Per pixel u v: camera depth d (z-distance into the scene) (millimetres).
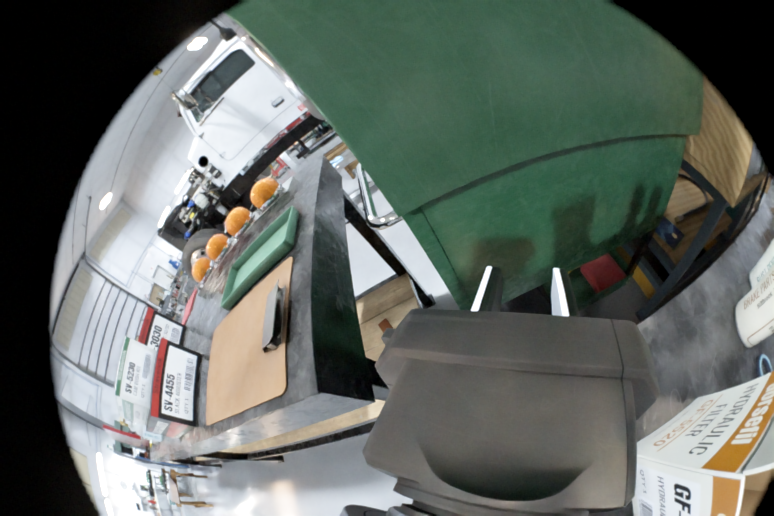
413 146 188
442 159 210
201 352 423
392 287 1072
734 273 107
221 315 417
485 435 58
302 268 310
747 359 77
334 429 920
